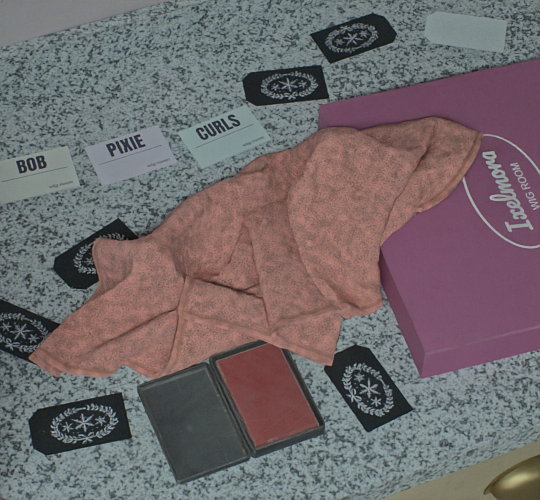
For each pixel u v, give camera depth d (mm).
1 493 1437
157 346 1521
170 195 1650
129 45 1756
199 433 1474
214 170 1672
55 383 1509
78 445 1466
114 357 1488
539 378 1520
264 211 1594
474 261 1549
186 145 1691
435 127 1618
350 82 1751
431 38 1793
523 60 1775
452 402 1502
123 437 1472
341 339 1544
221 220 1596
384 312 1564
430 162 1592
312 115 1721
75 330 1524
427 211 1586
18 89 1738
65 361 1502
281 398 1486
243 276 1565
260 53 1776
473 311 1513
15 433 1475
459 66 1768
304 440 1471
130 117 1715
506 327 1502
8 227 1622
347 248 1562
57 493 1438
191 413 1487
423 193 1579
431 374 1516
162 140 1694
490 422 1489
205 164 1675
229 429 1477
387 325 1555
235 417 1475
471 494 1592
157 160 1677
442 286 1530
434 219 1580
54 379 1512
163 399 1496
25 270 1589
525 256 1554
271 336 1506
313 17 1812
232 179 1604
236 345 1516
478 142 1620
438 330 1499
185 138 1696
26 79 1733
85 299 1569
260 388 1492
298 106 1728
